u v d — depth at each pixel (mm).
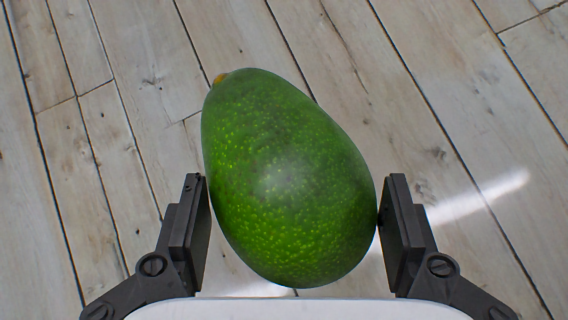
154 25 443
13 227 411
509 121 368
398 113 384
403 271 162
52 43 456
